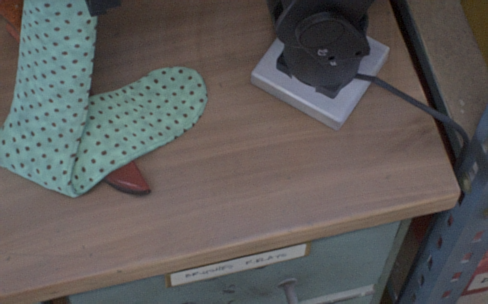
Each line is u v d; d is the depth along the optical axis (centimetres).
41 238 79.2
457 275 115.0
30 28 72.4
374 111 85.0
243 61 86.8
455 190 82.0
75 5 69.9
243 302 95.1
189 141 83.3
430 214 117.9
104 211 80.4
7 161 79.7
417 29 94.8
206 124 84.0
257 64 84.8
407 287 115.3
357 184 82.0
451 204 83.4
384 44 87.9
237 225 80.1
